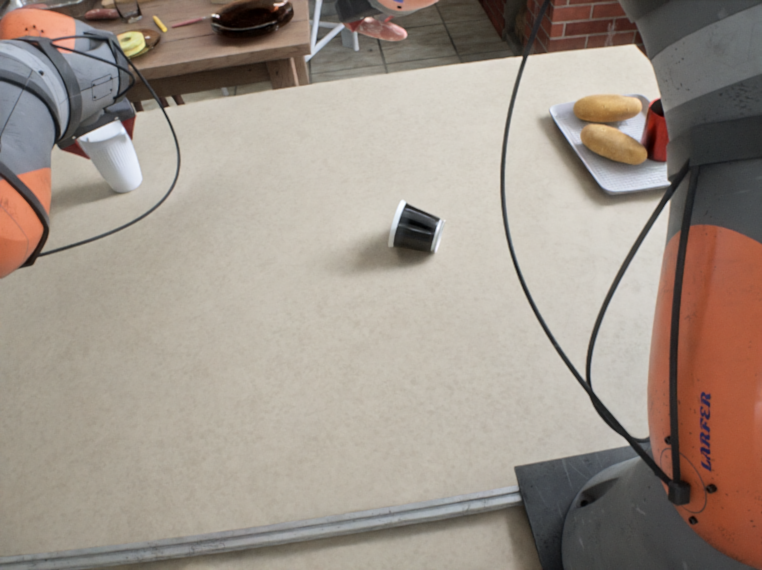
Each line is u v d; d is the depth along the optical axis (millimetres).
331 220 1044
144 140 1271
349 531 676
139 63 1443
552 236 976
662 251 935
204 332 899
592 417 755
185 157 1212
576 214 1007
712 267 292
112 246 1048
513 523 674
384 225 1025
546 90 1274
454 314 884
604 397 772
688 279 307
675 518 446
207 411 806
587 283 904
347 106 1289
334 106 1293
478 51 2860
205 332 899
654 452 339
